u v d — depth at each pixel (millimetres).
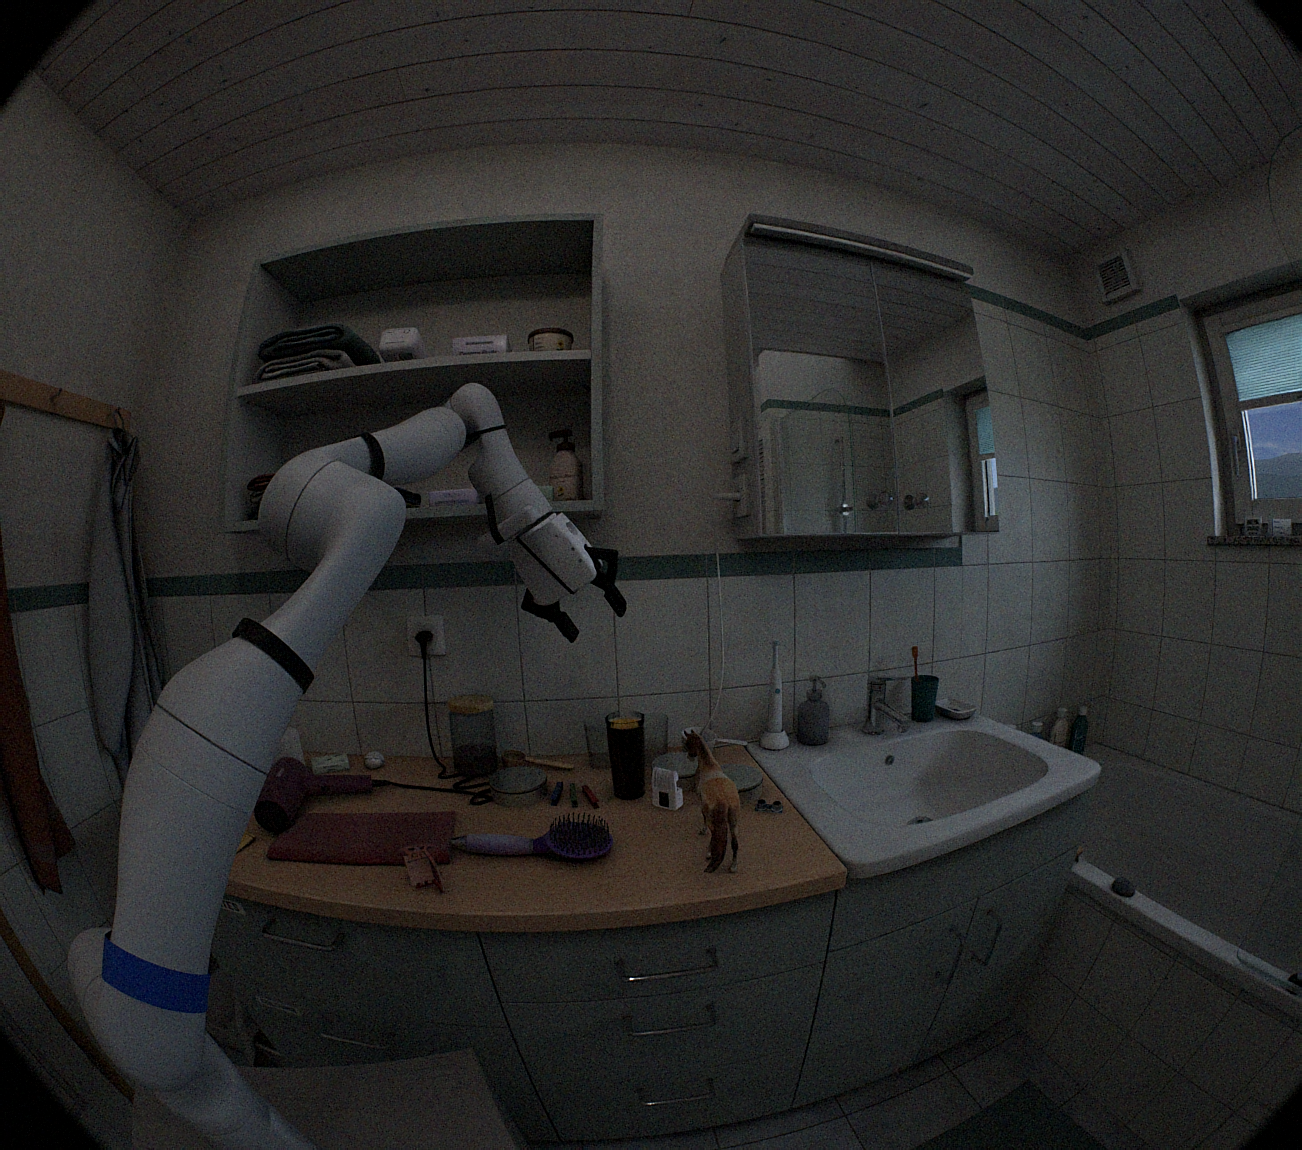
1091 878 692
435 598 962
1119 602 1271
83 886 377
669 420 1040
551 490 827
